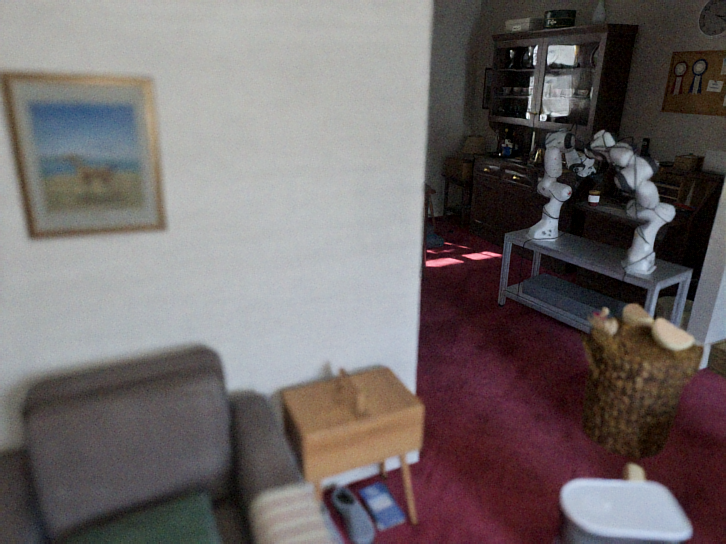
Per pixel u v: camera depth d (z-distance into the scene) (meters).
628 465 2.191
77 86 1.340
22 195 1.369
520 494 2.144
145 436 1.394
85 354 1.592
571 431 2.522
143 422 1.386
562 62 4.641
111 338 1.608
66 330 1.546
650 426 2.266
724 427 2.553
